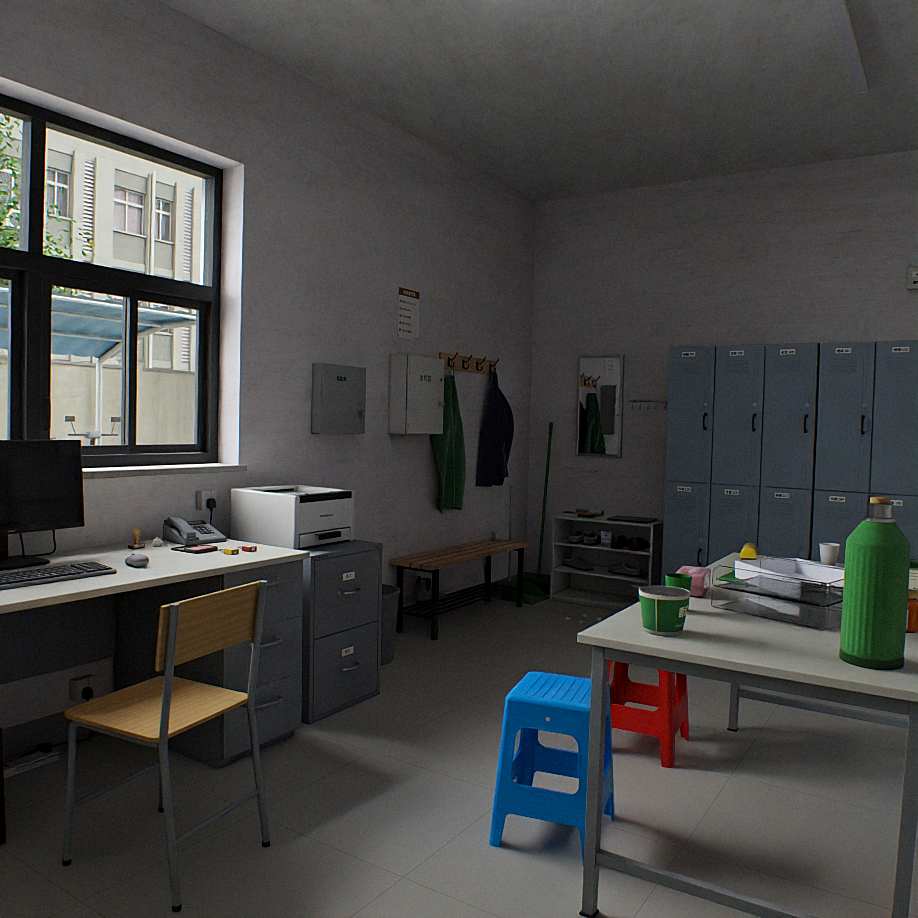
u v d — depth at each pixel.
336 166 4.077
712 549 4.853
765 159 4.836
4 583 2.221
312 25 3.323
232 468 3.548
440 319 4.951
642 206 5.494
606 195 5.641
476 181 5.237
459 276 5.114
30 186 2.871
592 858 1.945
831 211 4.815
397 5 3.147
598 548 5.404
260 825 2.251
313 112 3.914
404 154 4.561
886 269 4.654
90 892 1.984
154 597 2.917
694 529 4.913
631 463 5.588
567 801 2.218
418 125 4.462
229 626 2.138
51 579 2.326
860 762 2.908
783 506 4.614
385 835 2.338
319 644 3.225
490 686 3.730
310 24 3.314
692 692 3.694
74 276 3.042
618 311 5.614
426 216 4.774
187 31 3.252
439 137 4.646
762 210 5.046
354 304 4.251
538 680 2.443
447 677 3.849
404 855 2.229
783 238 4.979
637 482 5.566
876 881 2.111
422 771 2.788
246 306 3.612
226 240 3.630
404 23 3.294
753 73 3.655
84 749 2.866
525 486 6.019
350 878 2.104
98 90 2.928
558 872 2.158
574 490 5.839
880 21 3.114
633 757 2.944
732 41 3.354
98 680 3.049
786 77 3.680
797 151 4.669
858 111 4.032
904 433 4.249
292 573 2.982
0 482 2.534
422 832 2.362
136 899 1.966
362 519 4.390
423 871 2.149
